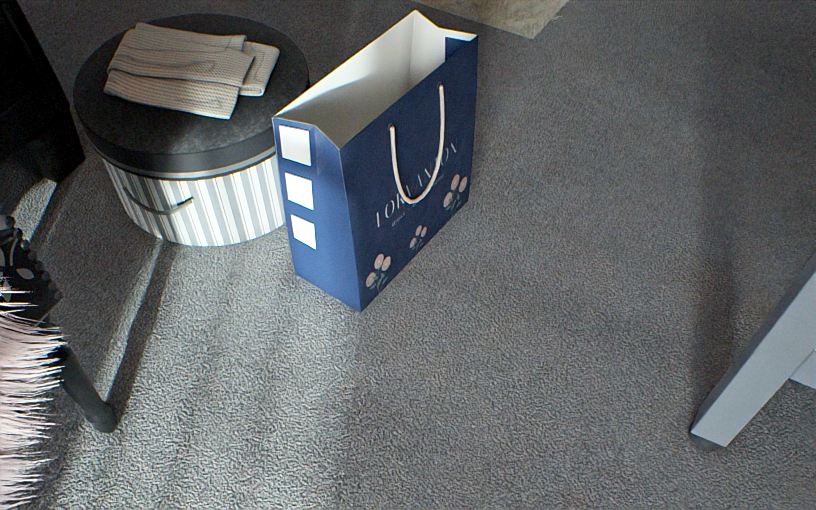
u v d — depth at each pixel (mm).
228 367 922
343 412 892
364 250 880
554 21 1300
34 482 841
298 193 846
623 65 1239
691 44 1271
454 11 1308
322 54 1241
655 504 836
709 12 1315
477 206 1064
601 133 1148
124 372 916
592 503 835
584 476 852
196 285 985
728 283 999
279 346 939
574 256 1019
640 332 955
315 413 891
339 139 901
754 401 760
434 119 852
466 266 1008
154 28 950
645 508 833
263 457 860
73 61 1226
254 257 1011
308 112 808
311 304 972
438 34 849
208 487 840
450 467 856
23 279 603
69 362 737
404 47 893
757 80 1223
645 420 890
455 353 937
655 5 1327
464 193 1042
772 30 1286
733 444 875
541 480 849
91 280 988
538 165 1108
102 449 863
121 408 890
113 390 903
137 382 909
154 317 958
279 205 1007
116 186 989
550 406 899
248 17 1295
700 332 956
